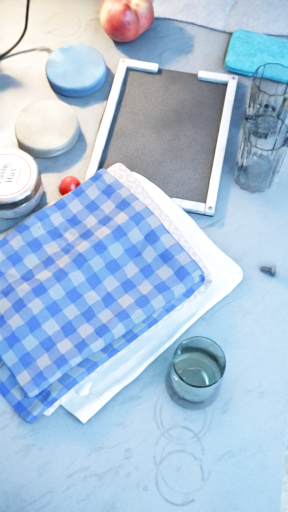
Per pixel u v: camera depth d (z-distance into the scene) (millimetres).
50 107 986
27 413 777
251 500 736
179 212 893
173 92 1023
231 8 1111
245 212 919
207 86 1028
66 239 869
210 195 918
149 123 994
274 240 897
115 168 916
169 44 1078
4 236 883
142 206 867
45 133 962
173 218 890
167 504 734
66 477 751
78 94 1016
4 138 989
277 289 861
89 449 765
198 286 837
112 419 781
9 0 1134
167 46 1076
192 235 878
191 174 947
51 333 808
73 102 1021
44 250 861
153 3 1121
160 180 943
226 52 1067
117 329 802
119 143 976
